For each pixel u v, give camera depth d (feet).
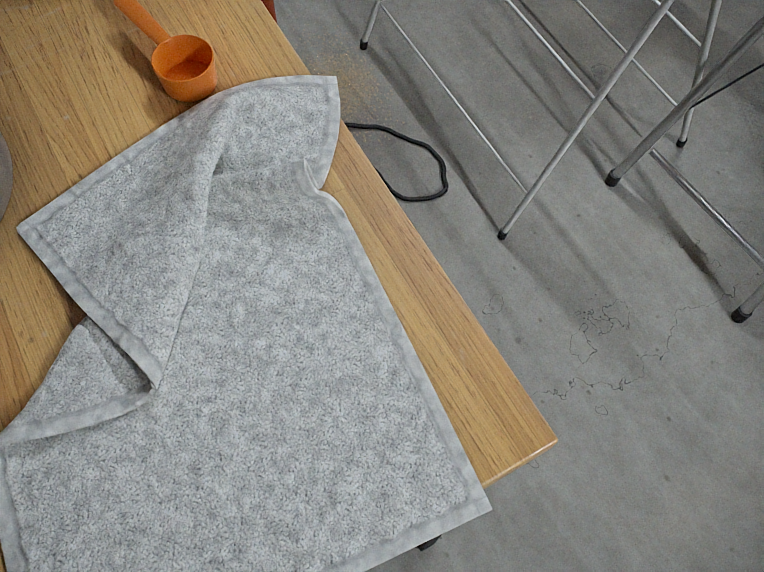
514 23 5.754
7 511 1.561
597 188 5.074
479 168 5.143
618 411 4.370
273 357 1.723
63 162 1.981
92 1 2.244
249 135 2.000
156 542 1.539
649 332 4.598
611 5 5.844
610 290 4.726
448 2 5.850
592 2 5.858
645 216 4.976
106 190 1.927
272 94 2.004
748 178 5.118
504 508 4.116
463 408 1.685
